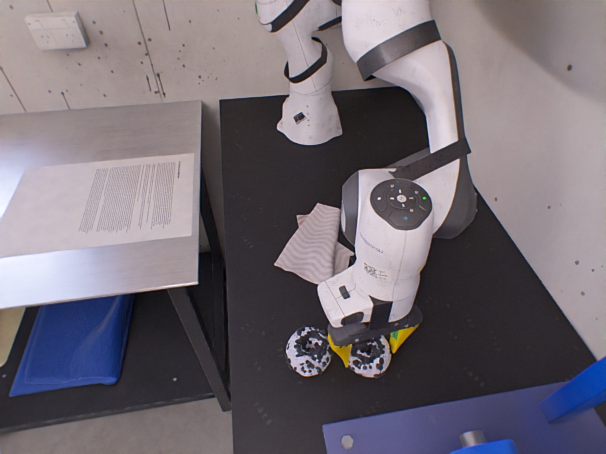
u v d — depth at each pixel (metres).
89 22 1.018
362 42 0.474
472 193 0.503
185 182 0.955
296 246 0.811
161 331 1.442
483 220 0.880
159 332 1.439
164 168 0.990
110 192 0.928
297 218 0.867
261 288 0.750
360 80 1.269
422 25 0.461
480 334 0.690
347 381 0.632
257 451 0.562
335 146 1.063
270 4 0.804
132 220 0.867
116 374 1.316
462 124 0.498
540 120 0.731
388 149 1.057
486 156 0.908
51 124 1.119
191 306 0.889
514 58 0.780
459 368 0.648
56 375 1.316
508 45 0.793
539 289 0.756
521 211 0.811
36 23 0.961
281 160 1.019
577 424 0.583
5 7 0.965
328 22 0.854
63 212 0.881
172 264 0.787
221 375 1.234
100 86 1.144
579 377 0.511
